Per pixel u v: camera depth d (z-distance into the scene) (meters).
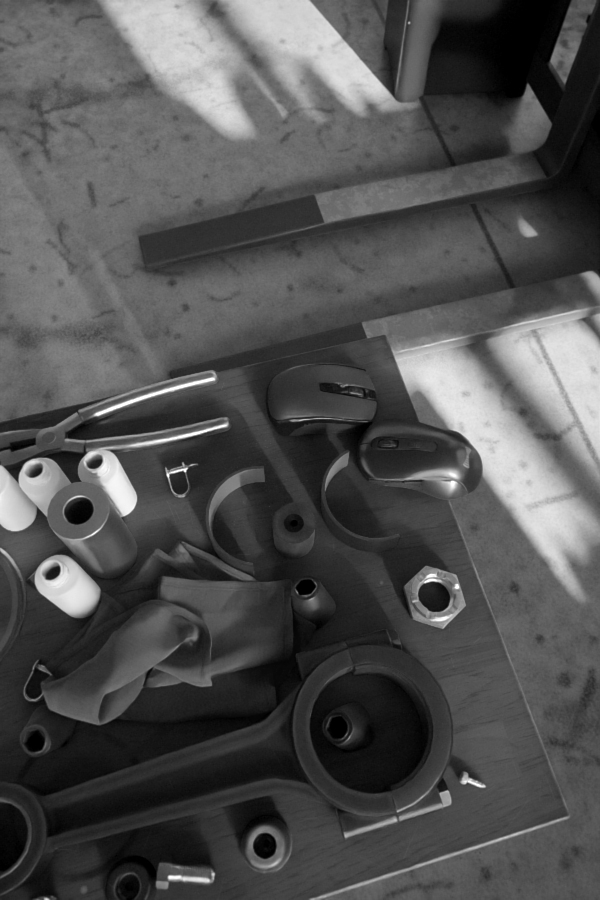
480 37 1.902
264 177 1.939
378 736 0.572
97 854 0.535
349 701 0.582
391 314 1.760
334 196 1.835
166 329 1.732
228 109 2.045
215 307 1.761
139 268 1.807
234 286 1.788
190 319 1.745
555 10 1.779
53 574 0.578
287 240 1.816
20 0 2.229
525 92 2.090
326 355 0.719
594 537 1.529
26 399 1.648
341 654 0.562
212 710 0.568
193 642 0.582
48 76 2.090
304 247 1.842
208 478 0.662
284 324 1.743
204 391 0.700
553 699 1.391
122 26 2.185
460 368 1.698
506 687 0.588
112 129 2.006
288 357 0.717
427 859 0.536
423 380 1.683
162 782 0.536
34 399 1.648
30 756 0.540
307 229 1.800
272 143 1.992
